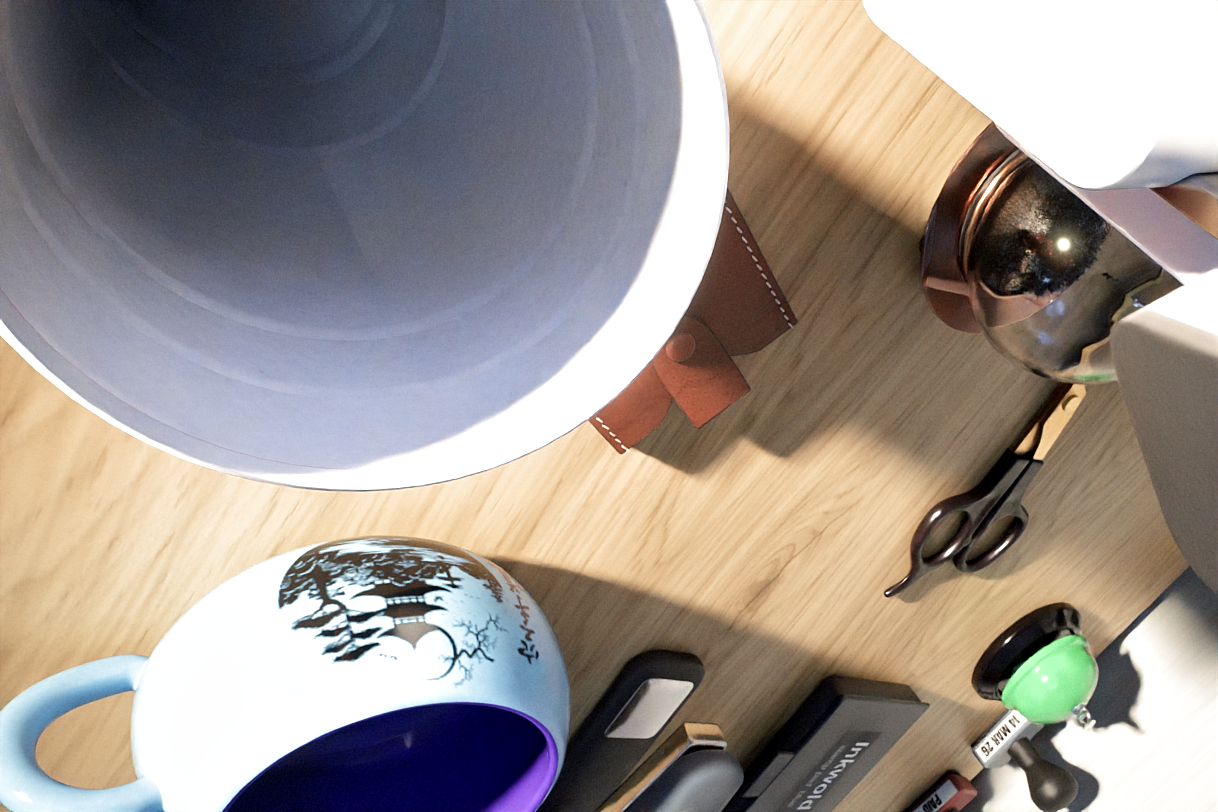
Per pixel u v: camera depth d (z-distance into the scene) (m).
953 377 0.346
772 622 0.395
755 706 0.435
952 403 0.356
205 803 0.214
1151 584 0.581
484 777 0.304
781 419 0.315
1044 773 0.573
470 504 0.273
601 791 0.402
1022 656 0.529
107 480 0.215
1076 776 0.634
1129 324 0.058
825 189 0.261
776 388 0.304
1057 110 0.160
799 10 0.223
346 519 0.255
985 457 0.392
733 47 0.221
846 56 0.237
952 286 0.295
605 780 0.397
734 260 0.251
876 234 0.281
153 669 0.226
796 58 0.231
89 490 0.215
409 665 0.224
